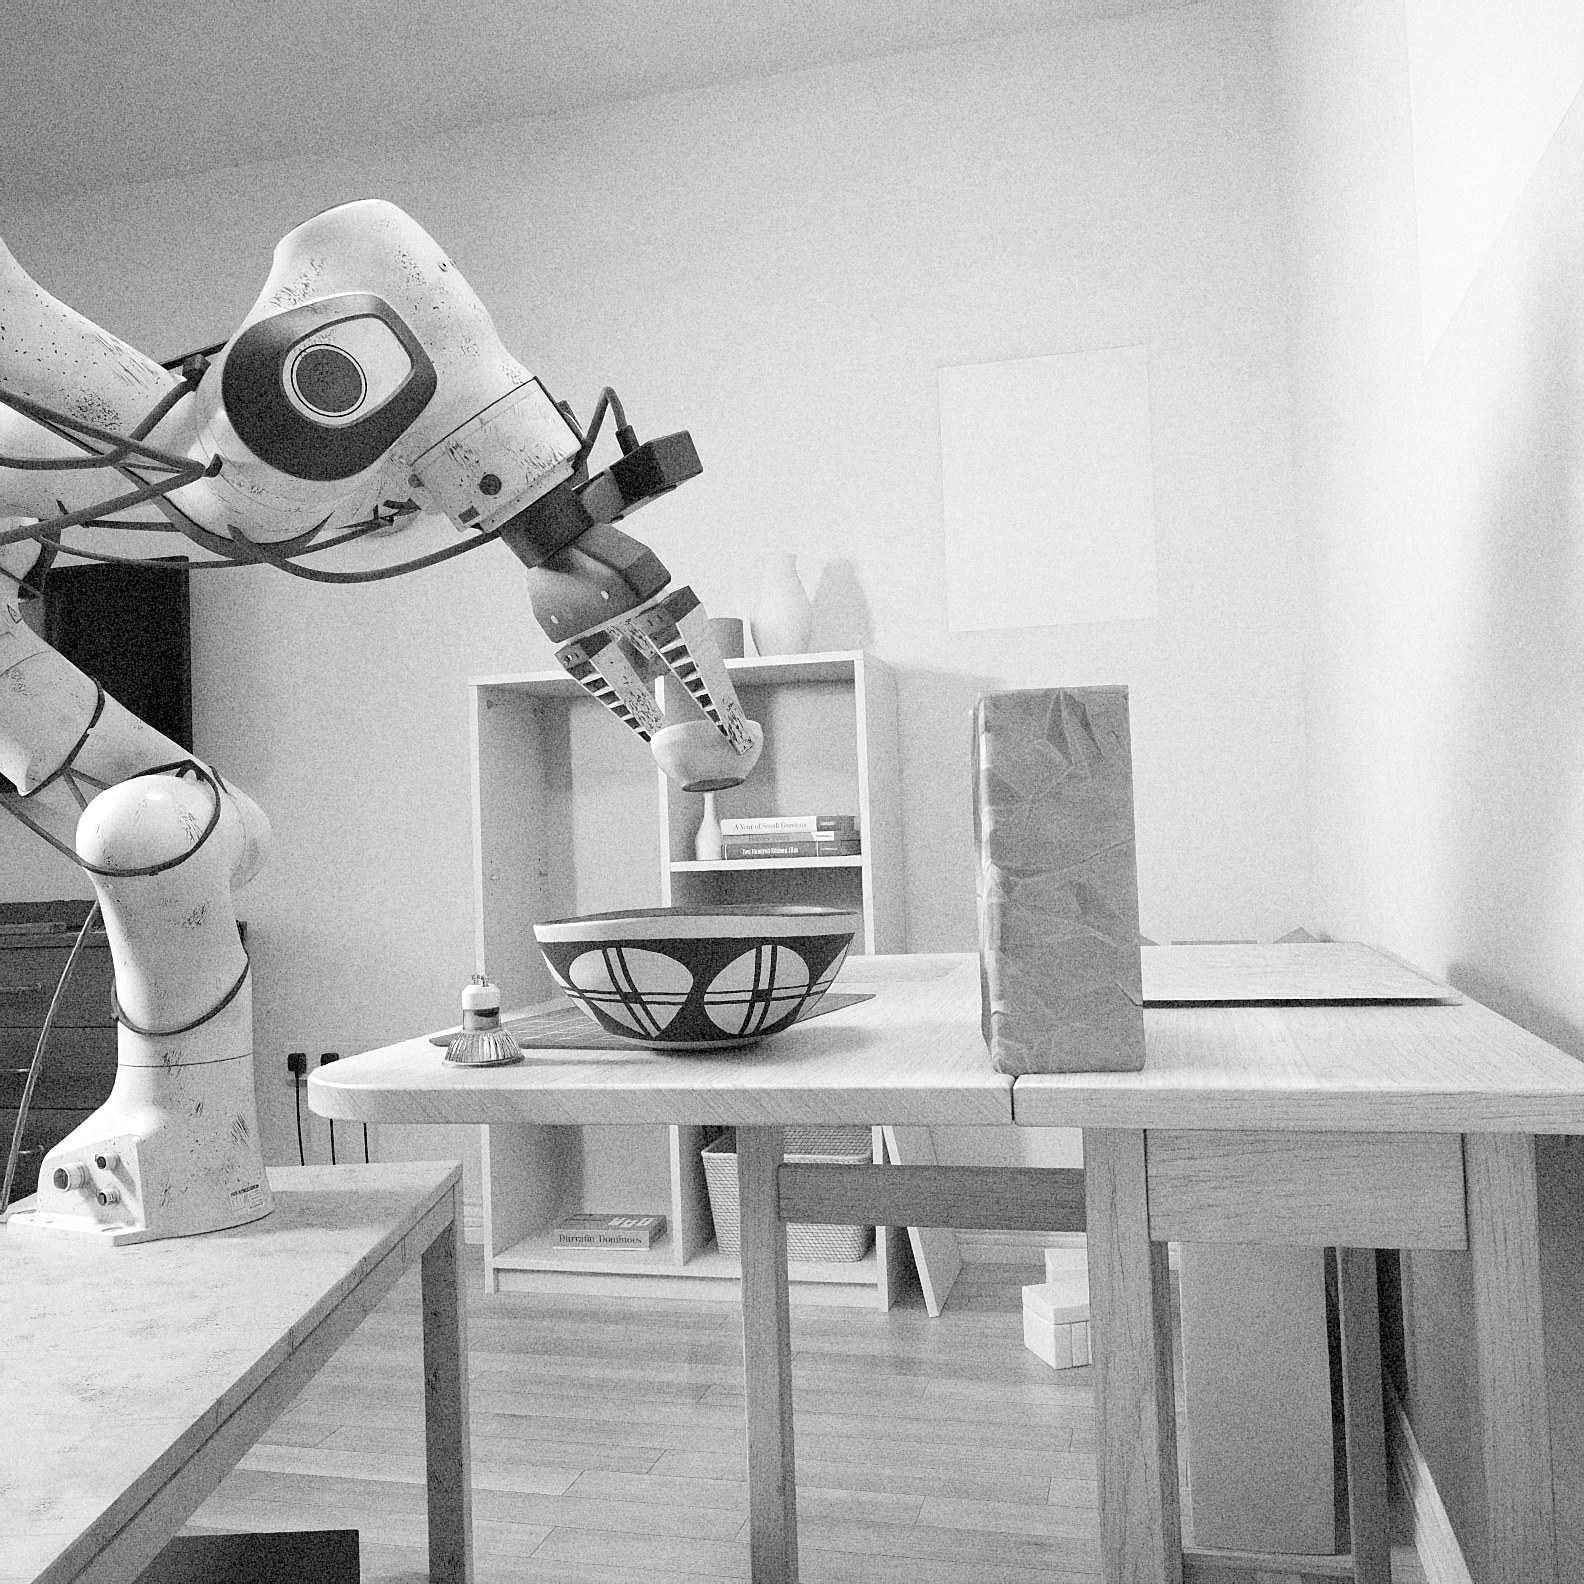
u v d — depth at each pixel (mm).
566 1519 1869
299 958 3334
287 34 2889
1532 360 1014
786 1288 1170
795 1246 2734
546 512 830
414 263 782
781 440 3083
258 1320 988
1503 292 1088
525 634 3217
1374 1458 1347
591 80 3105
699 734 865
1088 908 756
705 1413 2198
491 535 865
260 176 3418
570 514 837
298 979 3333
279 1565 1263
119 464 799
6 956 3010
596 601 844
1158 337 2895
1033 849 759
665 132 3168
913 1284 2790
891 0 2847
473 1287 2872
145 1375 891
